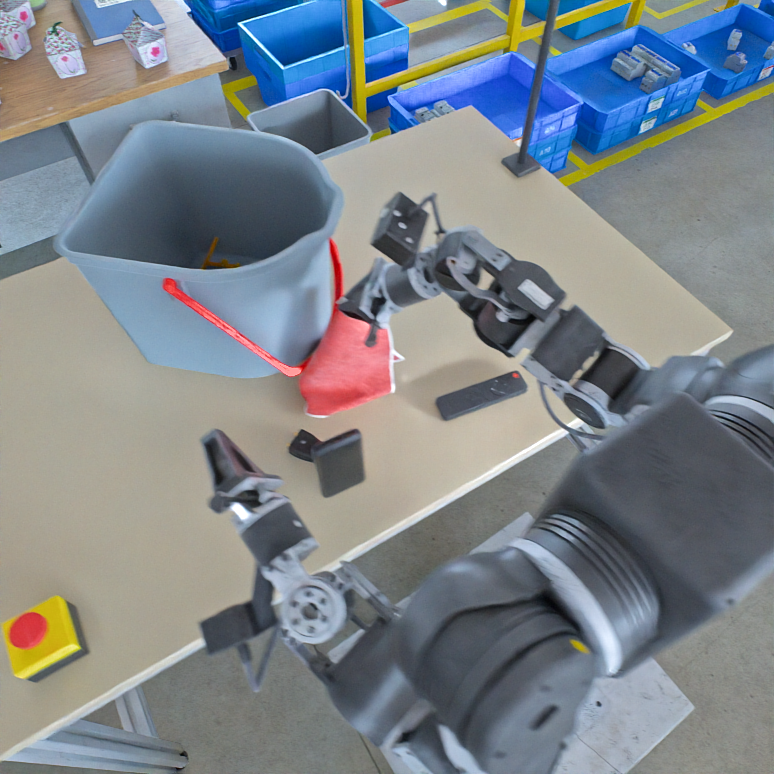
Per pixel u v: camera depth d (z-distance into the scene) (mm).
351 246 1177
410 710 524
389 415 970
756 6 3186
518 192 1259
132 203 956
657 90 2445
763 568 356
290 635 546
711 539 363
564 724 390
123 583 829
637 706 1000
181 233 1101
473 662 353
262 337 921
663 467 388
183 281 809
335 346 902
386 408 977
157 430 958
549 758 461
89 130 1525
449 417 950
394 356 955
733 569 353
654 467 389
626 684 1018
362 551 907
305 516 879
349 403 969
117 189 918
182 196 1064
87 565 842
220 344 928
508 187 1267
